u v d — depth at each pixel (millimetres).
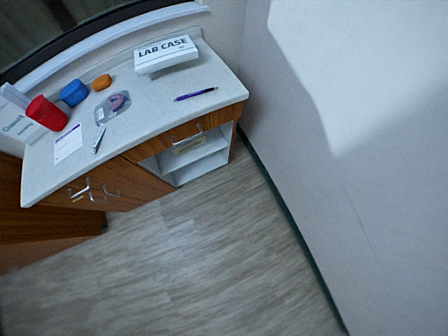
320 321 819
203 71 467
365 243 446
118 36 385
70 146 366
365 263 460
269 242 1073
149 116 402
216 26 545
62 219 649
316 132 535
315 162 611
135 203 920
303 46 394
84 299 812
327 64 355
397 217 300
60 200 428
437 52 121
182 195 1181
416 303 243
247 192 1202
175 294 915
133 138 378
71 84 383
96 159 356
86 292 838
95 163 363
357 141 377
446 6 84
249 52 670
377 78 246
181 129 482
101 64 437
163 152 859
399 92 212
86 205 583
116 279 915
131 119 399
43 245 525
